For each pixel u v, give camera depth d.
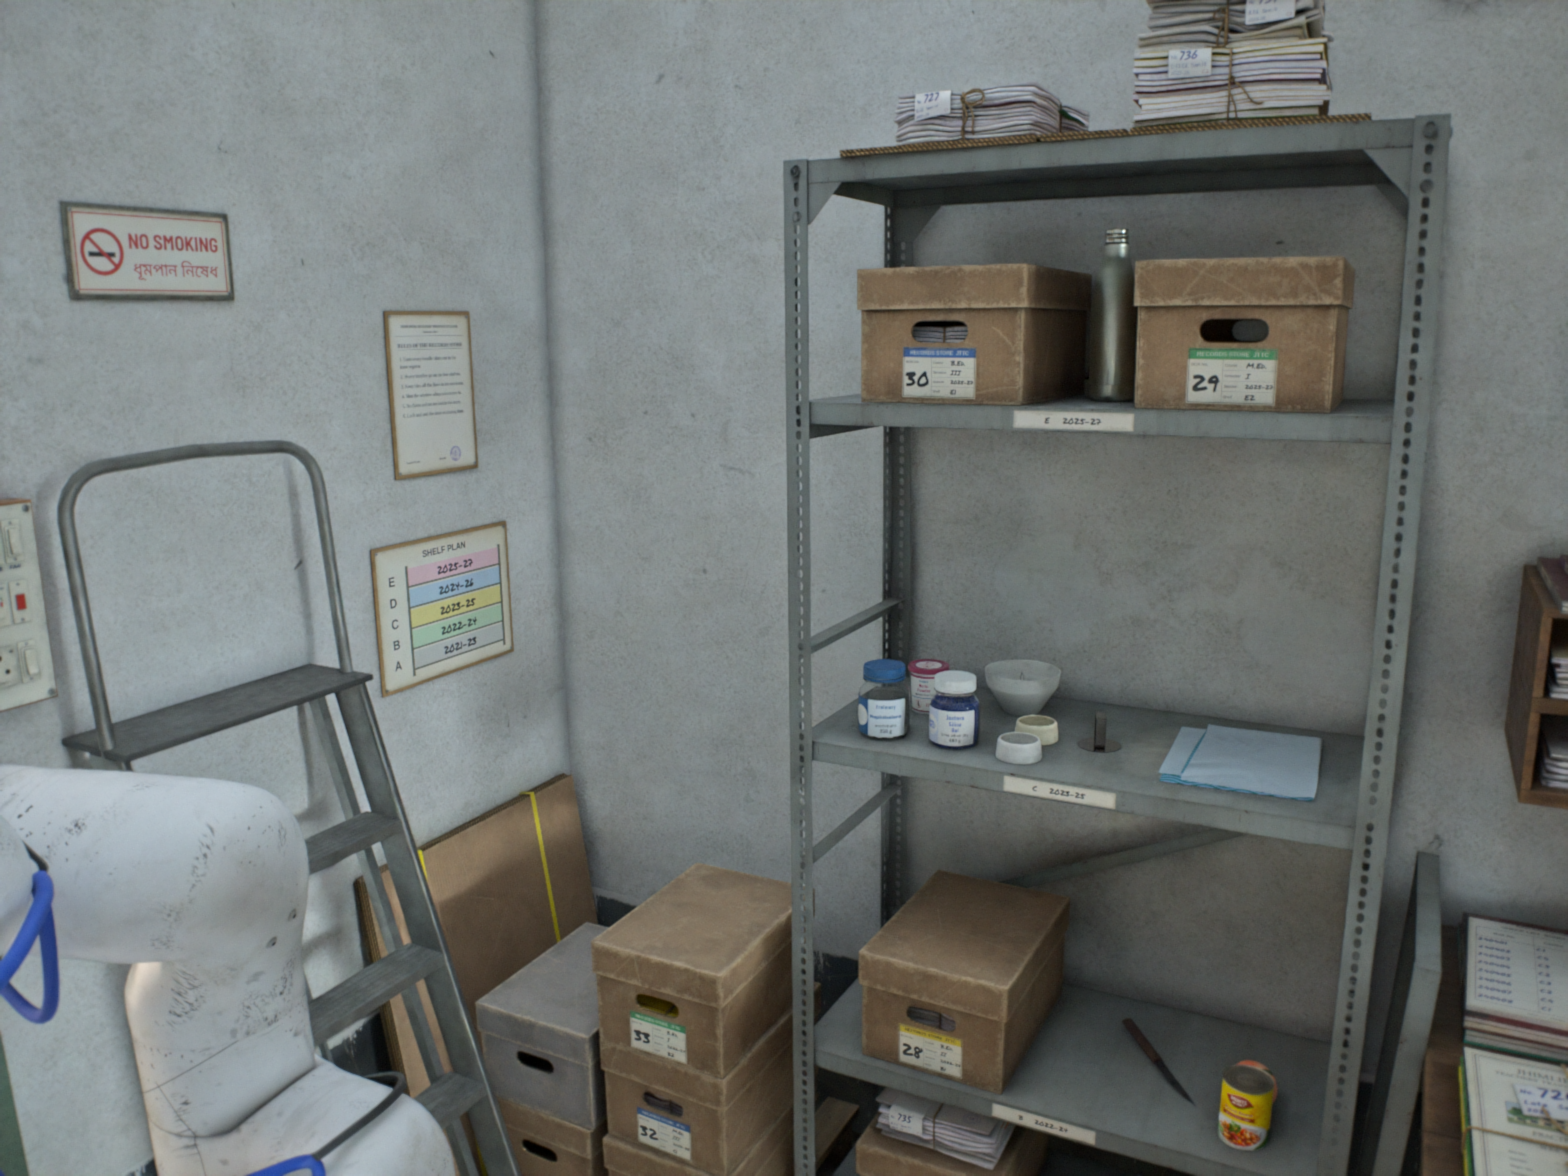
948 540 2.246
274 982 0.577
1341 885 2.024
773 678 2.483
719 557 2.490
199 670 1.894
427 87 2.214
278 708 1.848
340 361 2.095
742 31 2.247
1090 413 1.647
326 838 1.945
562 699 2.746
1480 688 1.867
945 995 1.944
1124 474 2.070
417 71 2.188
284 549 2.024
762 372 2.363
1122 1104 1.904
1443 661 1.886
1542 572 1.706
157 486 1.801
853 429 2.076
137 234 1.728
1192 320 1.585
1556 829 1.850
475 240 2.366
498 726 2.556
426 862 2.341
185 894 0.492
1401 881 1.976
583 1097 2.169
